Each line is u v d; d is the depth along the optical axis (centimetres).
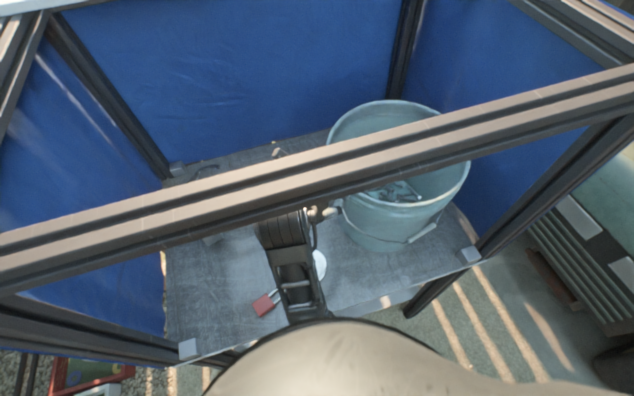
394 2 79.3
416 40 84.8
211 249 85.3
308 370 8.4
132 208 26.4
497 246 70.5
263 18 72.7
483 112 30.6
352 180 28.4
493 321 145.0
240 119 94.6
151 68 74.3
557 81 50.2
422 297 120.9
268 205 28.8
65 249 24.5
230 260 83.2
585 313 144.8
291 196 27.5
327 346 9.3
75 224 25.8
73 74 65.8
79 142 61.3
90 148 64.8
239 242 86.1
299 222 36.5
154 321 70.5
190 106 85.6
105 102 73.0
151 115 84.8
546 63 50.9
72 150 58.5
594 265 100.6
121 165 76.1
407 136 29.6
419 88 90.6
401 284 77.2
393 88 97.4
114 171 72.4
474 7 62.5
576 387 9.7
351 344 9.4
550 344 138.4
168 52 72.2
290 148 104.8
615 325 99.9
